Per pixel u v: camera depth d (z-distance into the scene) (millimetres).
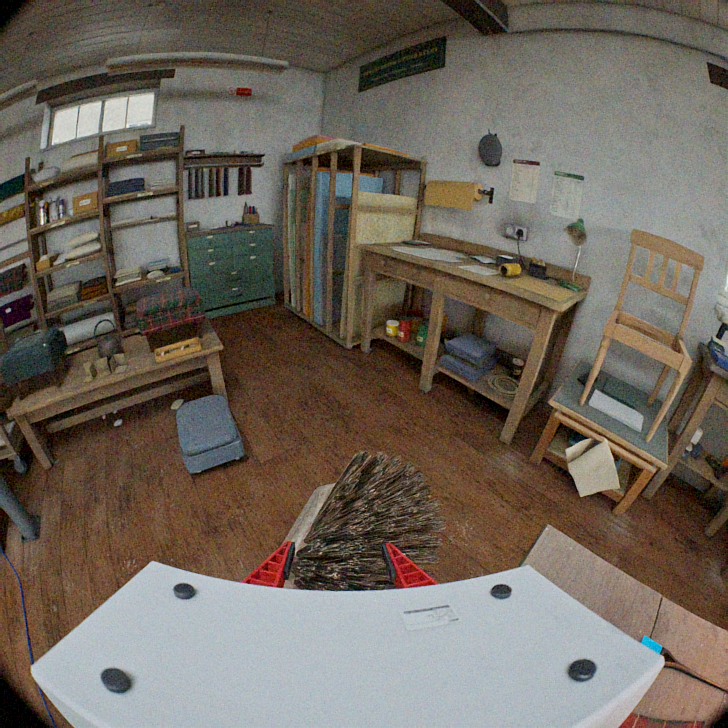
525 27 1127
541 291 1319
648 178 1047
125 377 1164
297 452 1451
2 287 1103
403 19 1565
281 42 1909
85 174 1508
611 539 959
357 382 2075
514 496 1261
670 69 574
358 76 2447
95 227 1929
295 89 2700
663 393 1280
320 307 2734
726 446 898
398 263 1917
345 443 1545
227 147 2573
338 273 2494
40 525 602
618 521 1039
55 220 1383
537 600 54
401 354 2495
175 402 1648
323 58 2381
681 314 1113
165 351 1335
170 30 1137
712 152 634
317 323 2833
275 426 1603
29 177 964
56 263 1530
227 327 2728
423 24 1615
